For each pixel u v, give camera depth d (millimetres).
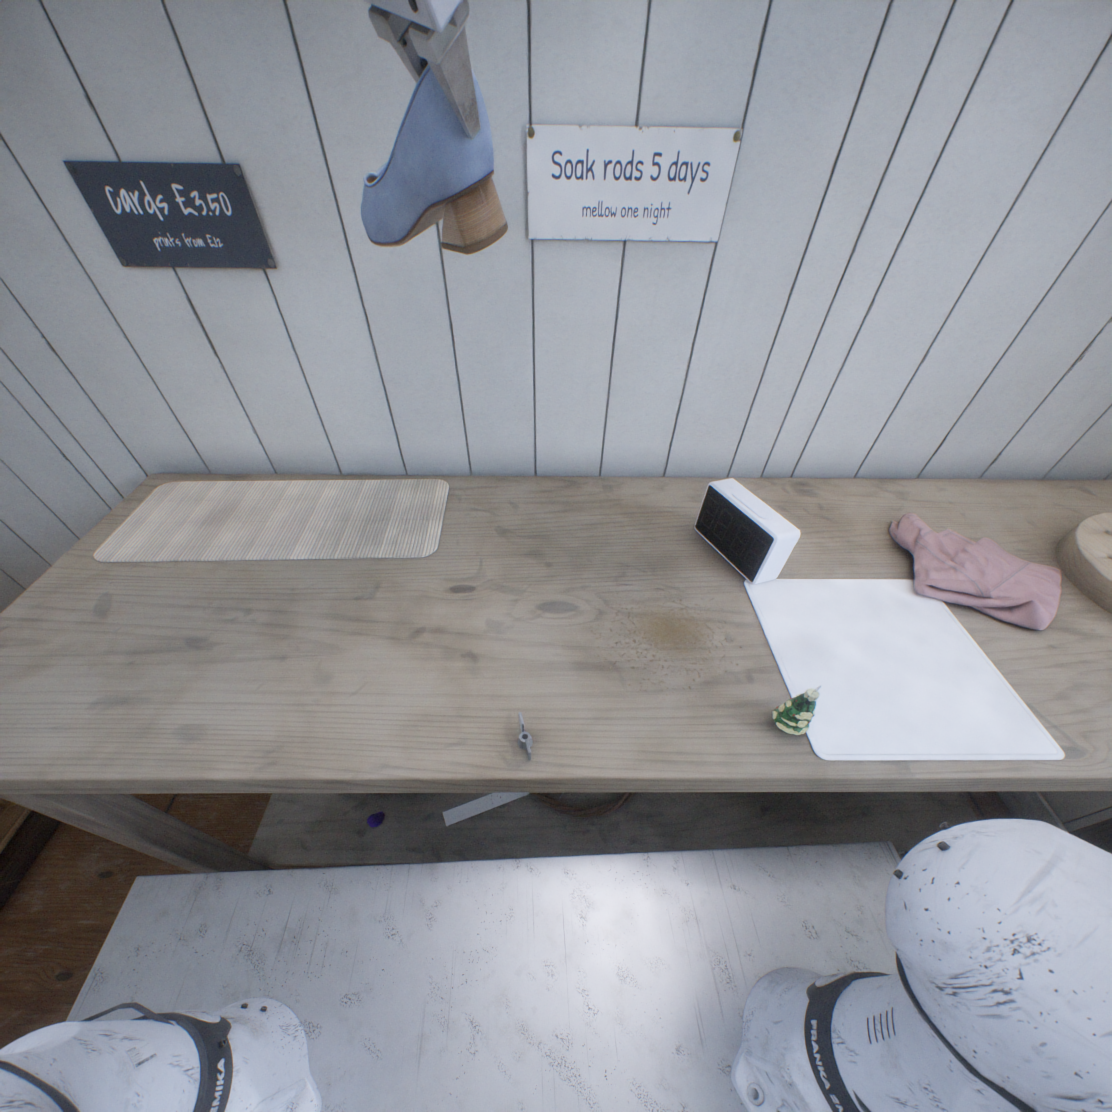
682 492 733
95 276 561
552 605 563
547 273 562
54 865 1143
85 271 559
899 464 764
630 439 727
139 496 707
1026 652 524
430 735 445
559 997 463
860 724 457
